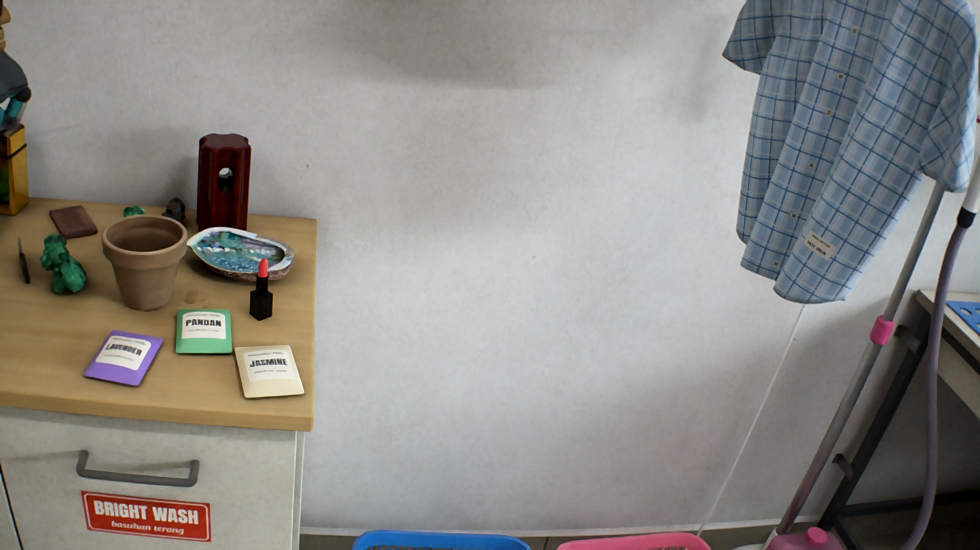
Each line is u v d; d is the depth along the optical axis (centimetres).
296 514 101.8
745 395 172.4
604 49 129.6
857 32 101.8
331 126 128.3
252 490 96.3
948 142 90.2
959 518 217.5
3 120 92.1
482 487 172.0
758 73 123.2
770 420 177.9
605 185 141.7
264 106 124.8
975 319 155.5
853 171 101.6
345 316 145.7
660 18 128.4
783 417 178.3
